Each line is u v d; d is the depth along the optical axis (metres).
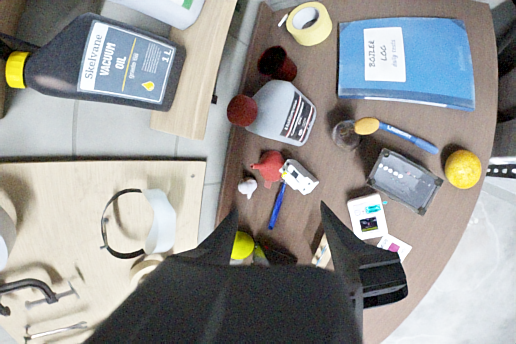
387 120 0.279
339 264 0.109
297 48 0.393
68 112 0.187
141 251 0.323
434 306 0.623
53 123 0.171
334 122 0.355
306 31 0.323
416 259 0.240
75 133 0.207
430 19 0.161
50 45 0.082
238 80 0.457
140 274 0.322
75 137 0.209
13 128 0.117
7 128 0.108
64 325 0.195
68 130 0.196
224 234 0.139
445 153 0.205
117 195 0.251
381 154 0.250
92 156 0.243
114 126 0.261
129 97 0.180
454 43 0.144
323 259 0.354
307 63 0.381
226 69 0.412
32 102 0.133
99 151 0.251
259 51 0.449
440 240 0.210
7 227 0.101
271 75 0.368
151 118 0.305
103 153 0.258
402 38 0.214
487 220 0.459
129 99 0.182
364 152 0.317
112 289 0.304
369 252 0.079
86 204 0.237
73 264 0.224
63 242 0.206
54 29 0.115
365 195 0.317
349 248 0.092
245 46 0.428
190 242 0.481
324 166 0.378
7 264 0.110
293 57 0.405
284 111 0.276
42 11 0.084
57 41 0.085
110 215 0.281
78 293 0.232
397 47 0.226
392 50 0.235
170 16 0.175
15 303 0.109
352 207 0.316
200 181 0.447
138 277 0.320
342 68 0.313
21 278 0.130
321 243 0.358
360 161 0.324
